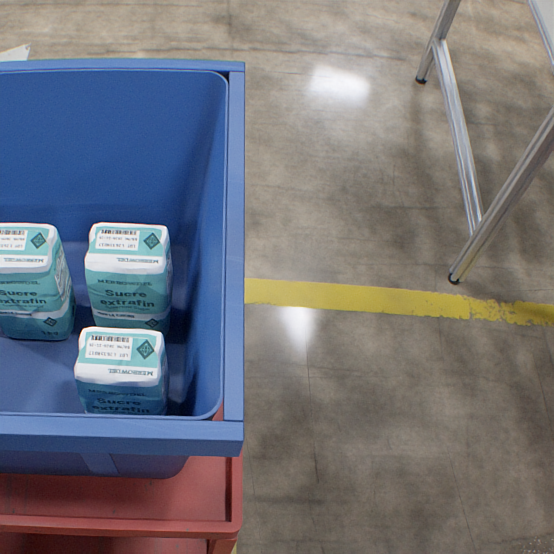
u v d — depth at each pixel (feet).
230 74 2.249
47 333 2.848
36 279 2.443
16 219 2.916
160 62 2.241
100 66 2.217
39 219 2.926
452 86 6.234
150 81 2.276
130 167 2.669
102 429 1.841
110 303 2.632
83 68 2.214
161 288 2.541
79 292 3.017
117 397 2.399
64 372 2.904
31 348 2.922
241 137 2.164
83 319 2.981
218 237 2.134
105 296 2.583
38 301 2.595
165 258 2.466
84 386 2.333
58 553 4.555
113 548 4.600
